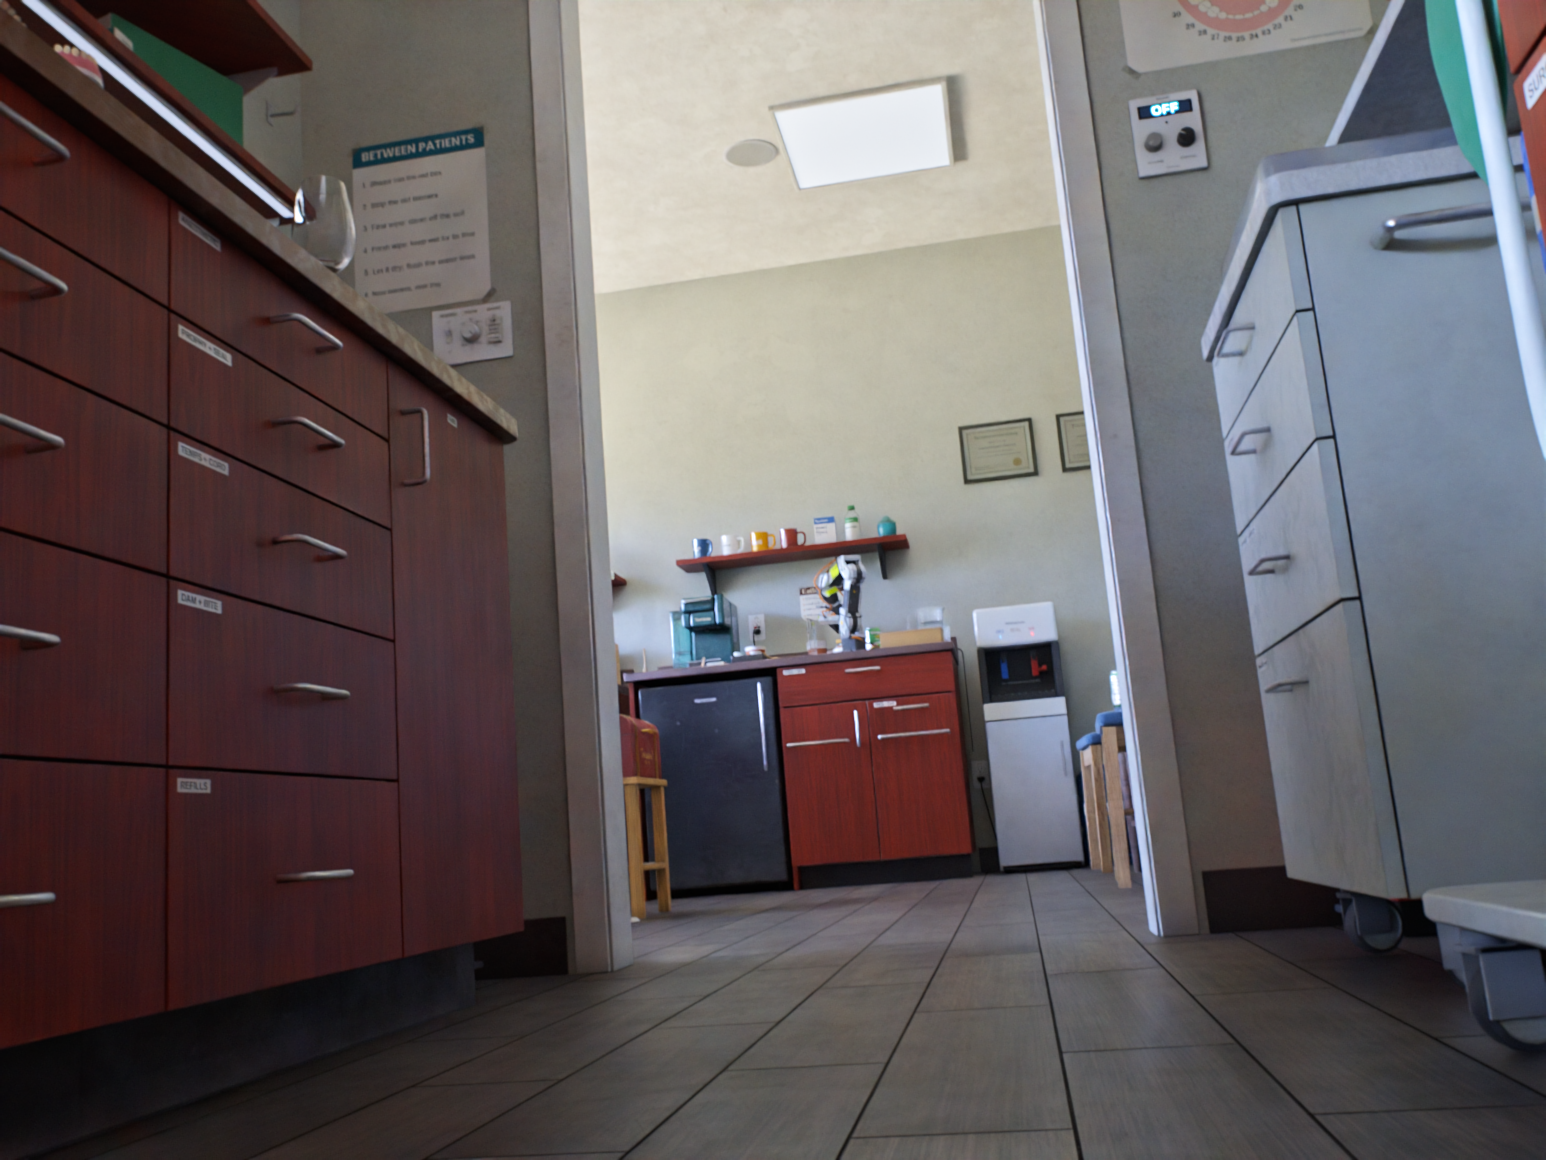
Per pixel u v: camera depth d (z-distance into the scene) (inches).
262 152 100.15
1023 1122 36.19
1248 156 92.43
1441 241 54.66
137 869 43.75
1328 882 60.70
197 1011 51.17
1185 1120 34.95
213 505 50.36
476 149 103.44
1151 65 94.74
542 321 100.03
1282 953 70.71
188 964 45.86
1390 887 51.05
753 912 151.15
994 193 219.63
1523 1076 36.97
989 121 196.90
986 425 228.61
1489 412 53.21
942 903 139.73
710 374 240.07
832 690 205.16
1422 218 52.88
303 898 53.64
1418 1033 44.67
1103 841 179.50
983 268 234.15
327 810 56.26
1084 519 223.74
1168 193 93.01
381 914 59.98
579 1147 37.43
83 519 42.99
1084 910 113.47
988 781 219.27
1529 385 34.19
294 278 57.51
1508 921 34.13
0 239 40.63
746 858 203.63
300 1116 45.68
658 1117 40.72
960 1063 45.83
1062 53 95.67
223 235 53.19
